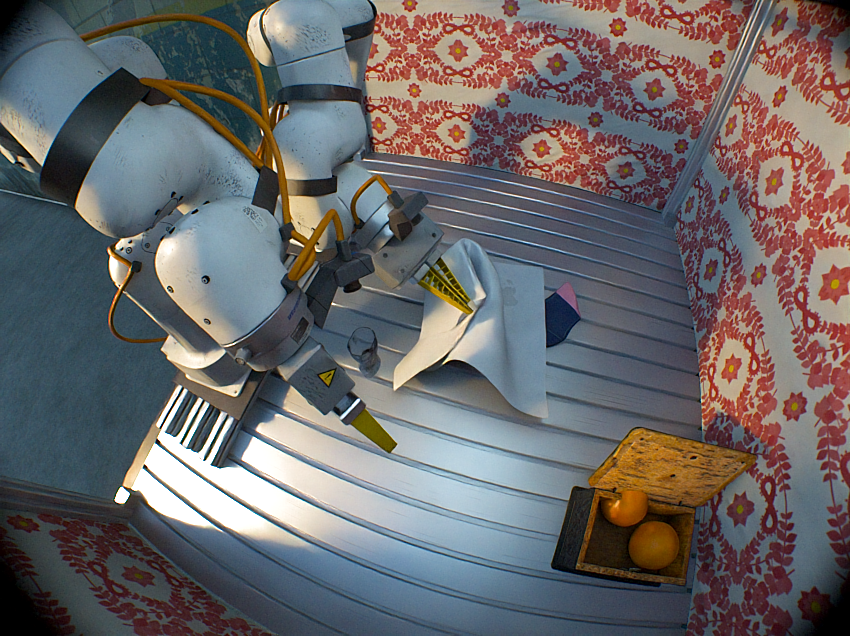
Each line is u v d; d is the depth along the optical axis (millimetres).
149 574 277
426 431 496
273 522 401
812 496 197
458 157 887
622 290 630
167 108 172
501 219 755
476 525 401
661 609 296
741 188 452
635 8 441
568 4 487
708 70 467
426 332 530
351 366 550
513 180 849
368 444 475
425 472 449
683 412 473
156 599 239
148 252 304
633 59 525
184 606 259
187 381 490
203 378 456
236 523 391
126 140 137
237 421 477
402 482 440
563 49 568
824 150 251
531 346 539
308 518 405
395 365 550
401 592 347
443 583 354
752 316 390
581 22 507
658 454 306
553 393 514
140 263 293
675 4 401
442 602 338
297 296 236
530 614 321
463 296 472
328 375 238
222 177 220
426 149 897
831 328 232
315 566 364
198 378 469
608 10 466
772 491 254
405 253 436
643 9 436
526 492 427
